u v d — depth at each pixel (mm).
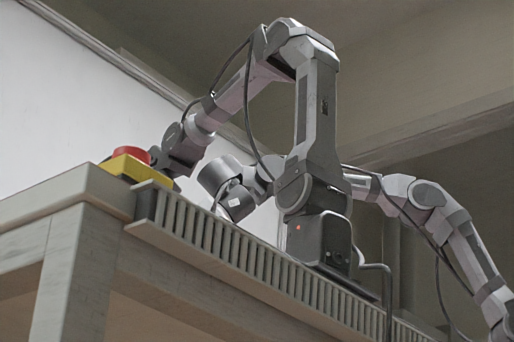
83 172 798
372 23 3222
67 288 756
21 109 1981
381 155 3033
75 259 770
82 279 770
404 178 1607
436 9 3116
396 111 3036
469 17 2994
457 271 4952
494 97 2764
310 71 1245
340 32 3283
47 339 744
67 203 807
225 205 1556
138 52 3411
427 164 4036
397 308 4026
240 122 3571
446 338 4078
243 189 1573
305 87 1238
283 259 929
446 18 3065
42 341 747
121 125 2214
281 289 913
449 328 4163
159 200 813
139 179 894
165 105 2356
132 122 2243
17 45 2022
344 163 3099
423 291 4596
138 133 2252
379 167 3102
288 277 931
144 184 816
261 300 927
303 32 1287
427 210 1591
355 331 990
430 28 3096
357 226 4270
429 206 1586
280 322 960
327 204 1145
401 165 4062
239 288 903
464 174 4085
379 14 3176
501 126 2819
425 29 3110
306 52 1266
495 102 2753
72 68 2137
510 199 4251
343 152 3104
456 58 2956
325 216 1096
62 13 3152
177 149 1474
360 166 3097
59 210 821
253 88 1406
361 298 1095
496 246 4701
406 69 3089
